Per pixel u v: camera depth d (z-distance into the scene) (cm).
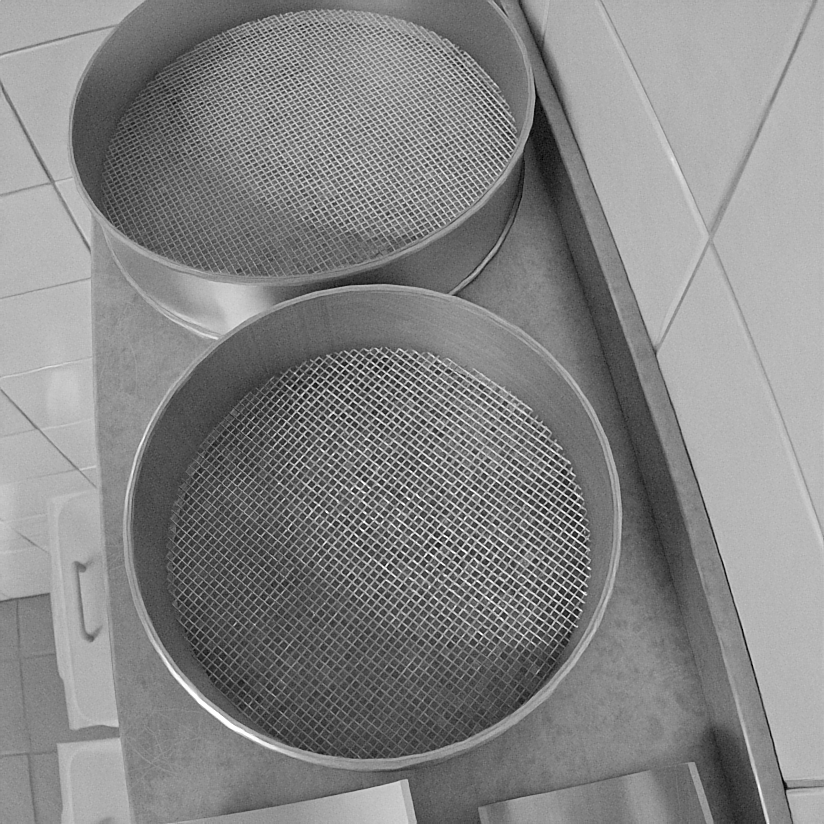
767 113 25.6
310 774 36.4
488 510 41.2
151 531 37.1
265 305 41.0
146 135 50.9
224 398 41.0
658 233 36.8
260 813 35.3
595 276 43.3
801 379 26.8
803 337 26.1
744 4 24.9
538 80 47.1
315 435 41.6
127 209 47.2
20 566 160.6
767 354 28.9
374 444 41.4
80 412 110.4
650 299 39.4
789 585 30.0
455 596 39.6
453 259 43.1
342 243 46.0
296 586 39.8
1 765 164.4
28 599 179.2
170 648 33.5
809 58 22.1
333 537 39.6
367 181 47.7
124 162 48.7
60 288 85.7
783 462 29.1
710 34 27.7
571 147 45.1
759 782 32.3
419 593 39.7
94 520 129.4
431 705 37.6
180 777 36.2
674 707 37.4
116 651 38.5
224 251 47.3
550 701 37.6
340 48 52.2
